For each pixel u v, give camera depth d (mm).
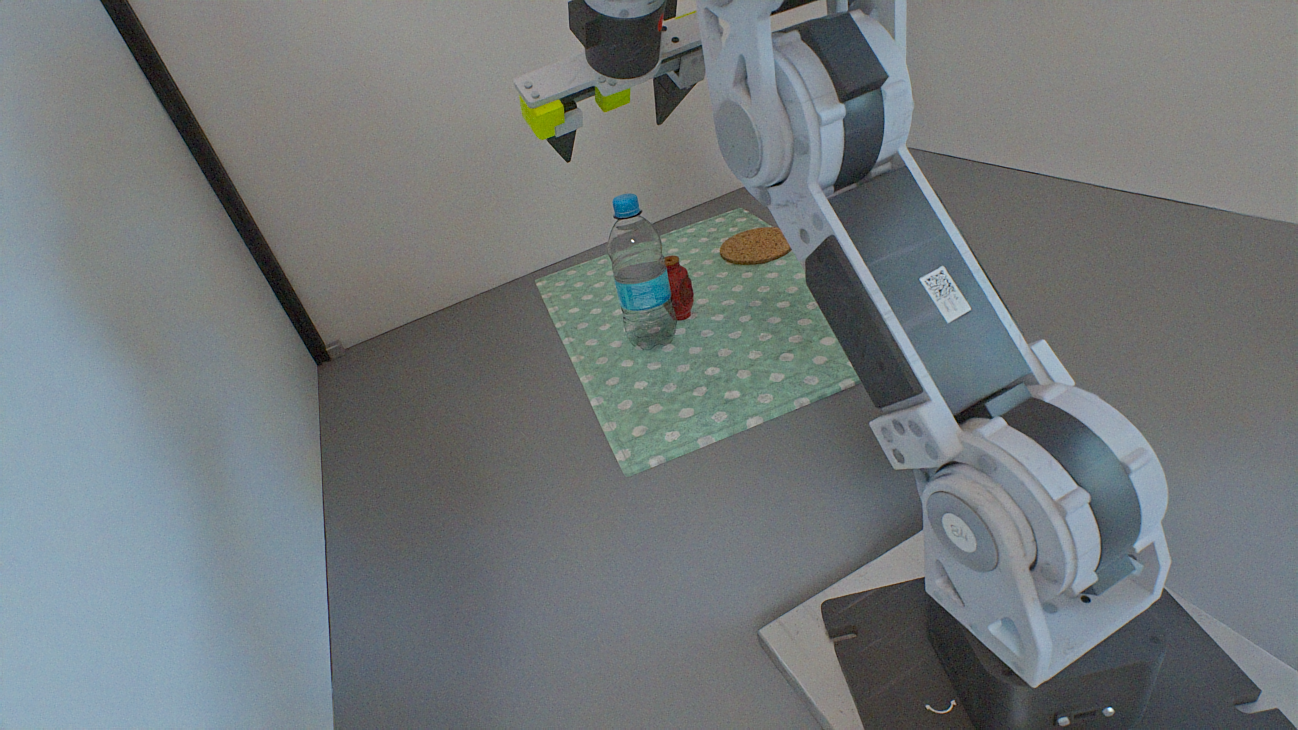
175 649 302
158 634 295
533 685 422
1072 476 246
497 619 472
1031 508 247
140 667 273
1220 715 302
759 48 265
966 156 965
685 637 426
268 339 705
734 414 597
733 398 617
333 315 891
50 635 235
